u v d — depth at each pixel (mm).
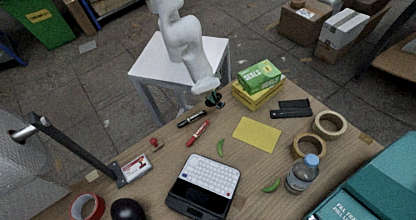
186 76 1006
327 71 2021
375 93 1833
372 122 1700
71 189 817
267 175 750
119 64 2454
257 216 687
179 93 1592
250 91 829
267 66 856
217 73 778
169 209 733
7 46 2655
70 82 2401
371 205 542
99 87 2299
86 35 2848
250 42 2367
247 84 825
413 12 1435
